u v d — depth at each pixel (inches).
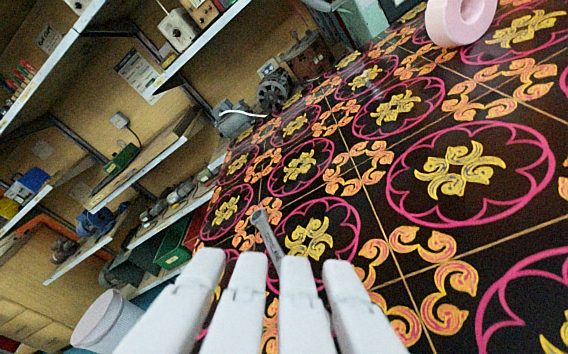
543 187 5.99
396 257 7.03
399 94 12.37
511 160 6.88
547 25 9.42
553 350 4.29
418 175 8.43
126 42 55.08
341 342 3.34
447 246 6.41
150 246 72.91
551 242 5.24
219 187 18.68
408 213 7.71
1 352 72.27
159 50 54.39
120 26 49.17
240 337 2.79
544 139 6.72
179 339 2.73
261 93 46.52
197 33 43.41
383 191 8.89
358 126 12.69
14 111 47.96
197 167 71.94
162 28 41.78
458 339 5.11
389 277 6.78
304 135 15.79
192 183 66.73
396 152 9.80
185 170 72.60
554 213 5.53
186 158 70.44
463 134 8.43
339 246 8.46
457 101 9.63
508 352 4.59
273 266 9.73
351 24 41.63
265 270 4.53
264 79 45.82
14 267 75.83
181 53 42.97
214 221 15.43
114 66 57.82
